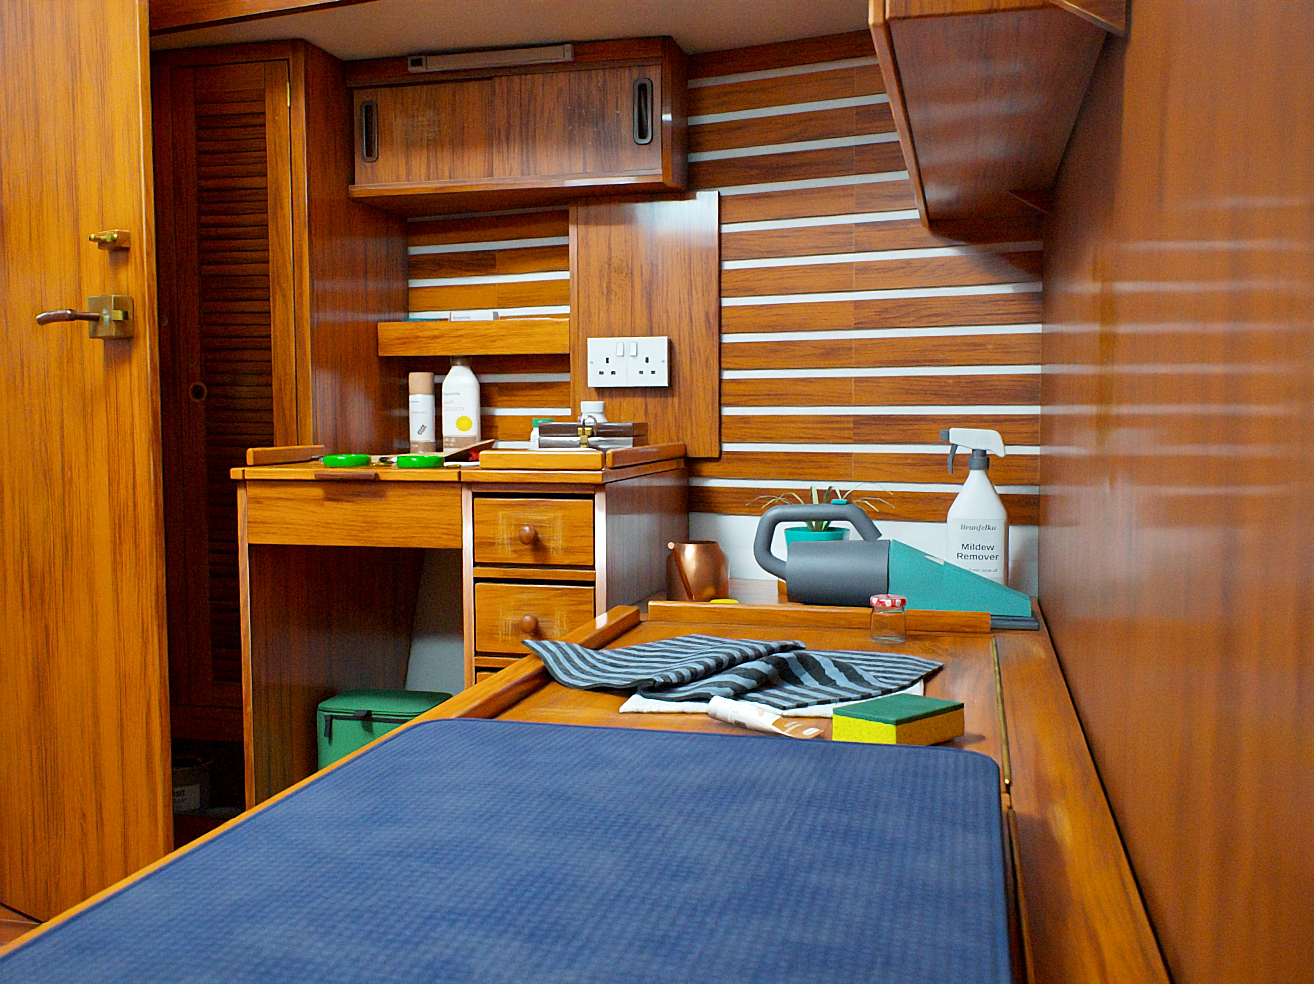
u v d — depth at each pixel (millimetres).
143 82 1734
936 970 538
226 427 2157
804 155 2096
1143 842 764
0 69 1949
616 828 703
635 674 1343
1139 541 800
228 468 2166
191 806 2285
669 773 818
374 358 2328
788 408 2144
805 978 523
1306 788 401
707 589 1822
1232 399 522
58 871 1987
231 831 729
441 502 1782
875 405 2075
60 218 1870
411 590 2413
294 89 2077
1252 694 478
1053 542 1611
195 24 1960
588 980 517
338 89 2183
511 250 2368
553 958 537
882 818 731
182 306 2156
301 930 567
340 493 1819
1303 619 407
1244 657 493
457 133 2183
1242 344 504
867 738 1053
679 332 2192
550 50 2093
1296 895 411
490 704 1182
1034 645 1534
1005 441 1978
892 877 641
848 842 688
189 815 2236
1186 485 629
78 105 1823
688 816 724
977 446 1875
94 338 1777
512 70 2129
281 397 2121
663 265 2191
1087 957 659
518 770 822
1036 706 1218
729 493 2197
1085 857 807
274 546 1935
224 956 542
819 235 2093
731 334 2183
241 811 2261
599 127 2104
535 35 2063
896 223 2034
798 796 762
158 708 1791
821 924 578
